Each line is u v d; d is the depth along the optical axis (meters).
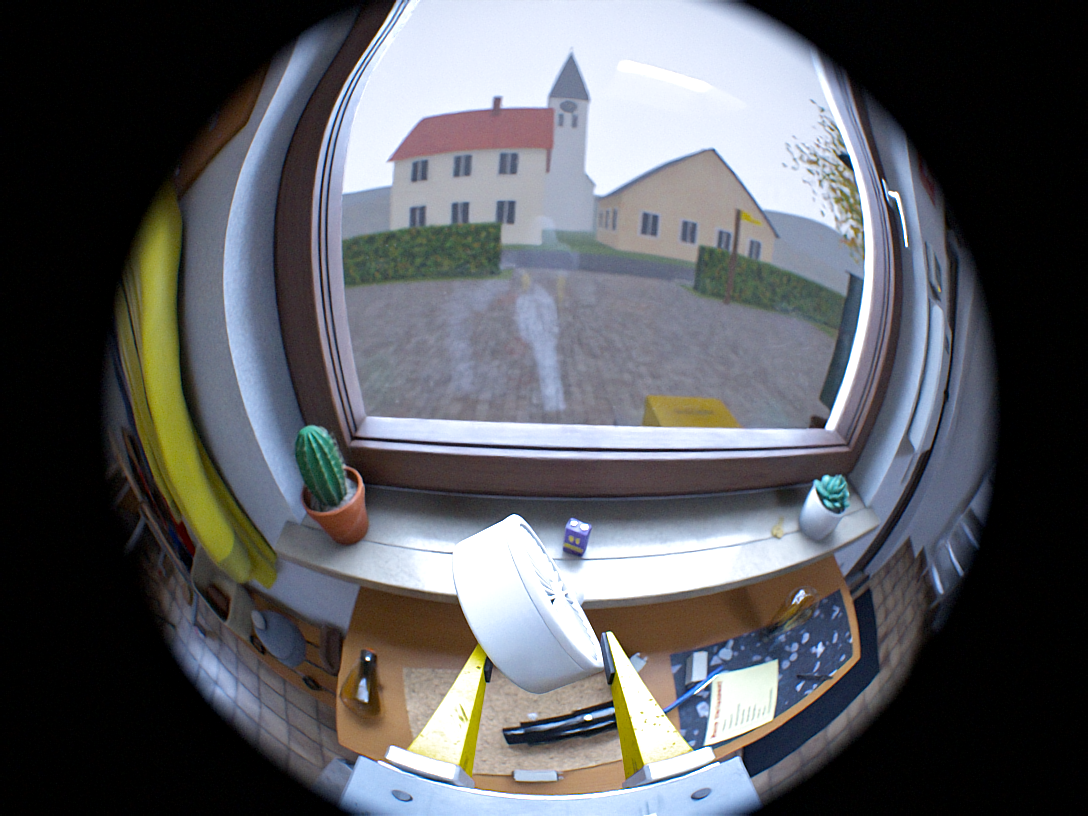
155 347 0.089
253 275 0.241
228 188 0.113
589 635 0.177
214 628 0.395
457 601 0.335
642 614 0.434
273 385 0.323
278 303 0.302
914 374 0.274
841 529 0.382
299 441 0.291
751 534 0.407
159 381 0.115
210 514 0.239
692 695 0.296
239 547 0.295
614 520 0.439
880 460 0.391
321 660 0.460
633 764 0.053
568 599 0.190
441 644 0.373
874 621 0.627
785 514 0.433
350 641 0.336
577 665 0.119
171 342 0.139
